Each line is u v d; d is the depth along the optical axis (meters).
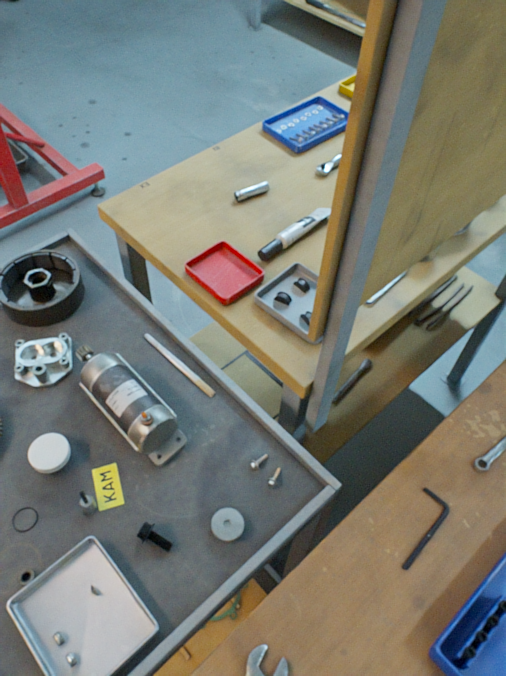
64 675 0.575
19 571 0.638
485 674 0.544
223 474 0.710
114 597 0.619
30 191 2.403
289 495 0.694
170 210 0.961
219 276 0.862
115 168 2.506
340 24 2.914
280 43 3.233
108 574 0.634
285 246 0.893
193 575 0.636
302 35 3.294
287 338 0.793
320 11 2.986
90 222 2.284
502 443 0.689
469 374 1.838
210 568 0.641
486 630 0.566
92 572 0.635
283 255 0.895
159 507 0.684
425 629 0.569
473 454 0.686
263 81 2.974
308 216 0.926
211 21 3.399
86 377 0.740
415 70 0.408
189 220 0.946
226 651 0.555
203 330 1.411
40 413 0.763
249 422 0.756
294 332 0.800
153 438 0.698
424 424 1.724
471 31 0.470
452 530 0.629
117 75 3.003
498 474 0.670
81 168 2.505
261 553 0.638
